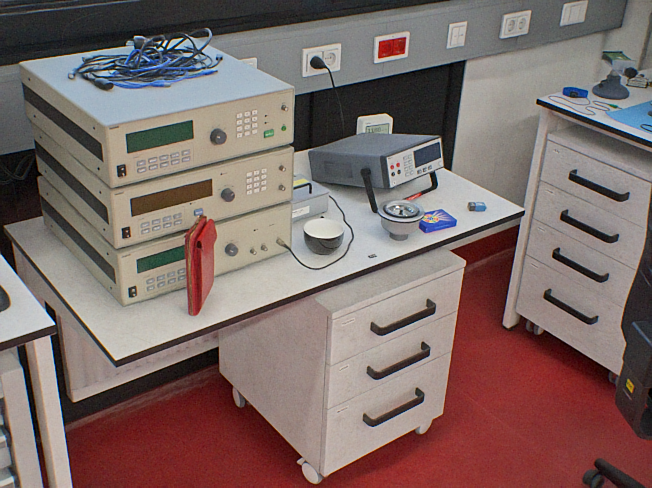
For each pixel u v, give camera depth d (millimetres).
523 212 2222
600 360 2696
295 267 1906
